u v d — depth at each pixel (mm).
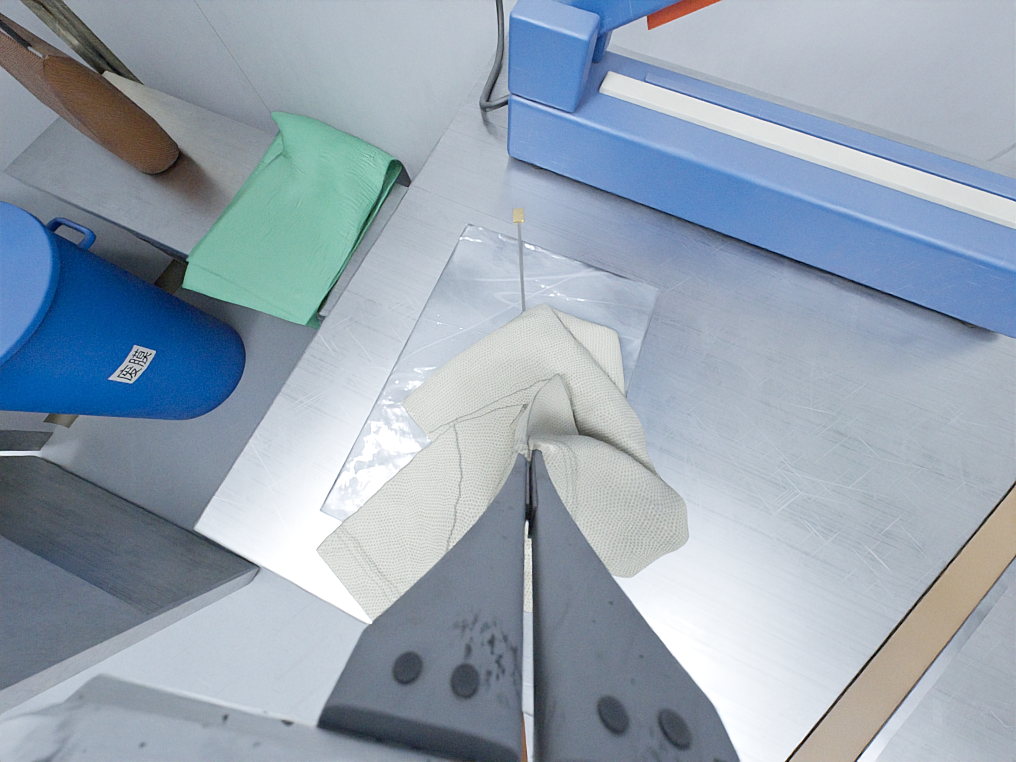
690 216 270
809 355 252
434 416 233
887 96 325
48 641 526
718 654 203
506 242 277
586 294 265
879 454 234
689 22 337
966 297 235
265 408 1044
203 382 943
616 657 58
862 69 316
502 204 288
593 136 244
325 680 863
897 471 231
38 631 534
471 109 315
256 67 645
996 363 251
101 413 805
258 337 1105
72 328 635
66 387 674
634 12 193
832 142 229
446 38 449
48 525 755
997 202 214
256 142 735
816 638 206
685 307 263
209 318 998
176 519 962
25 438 970
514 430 197
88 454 1009
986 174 225
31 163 720
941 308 250
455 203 288
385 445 235
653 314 261
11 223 614
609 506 177
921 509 225
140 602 661
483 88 322
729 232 268
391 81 545
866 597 211
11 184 772
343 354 253
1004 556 215
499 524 90
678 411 242
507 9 391
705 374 249
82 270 661
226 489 228
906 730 194
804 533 221
